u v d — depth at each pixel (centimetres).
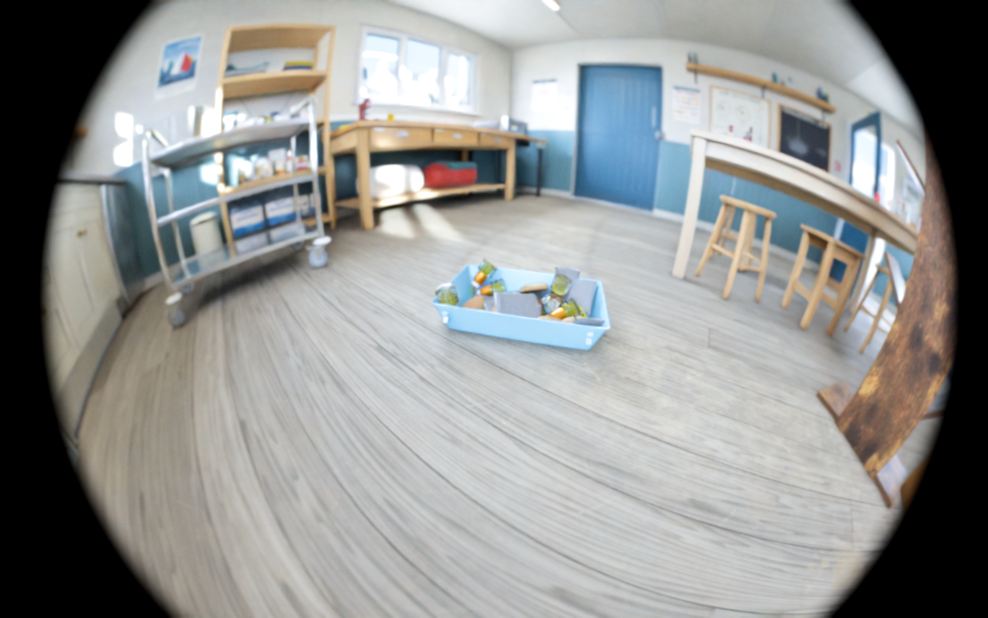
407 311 87.9
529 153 387.5
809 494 21.7
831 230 158.4
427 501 35.6
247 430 39.0
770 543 18.2
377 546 27.1
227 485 26.4
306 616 13.0
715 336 77.3
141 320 61.6
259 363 58.1
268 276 112.4
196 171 109.2
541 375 63.9
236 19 66.7
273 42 102.3
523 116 367.4
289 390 52.2
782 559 14.0
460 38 252.8
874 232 63.1
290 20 106.5
